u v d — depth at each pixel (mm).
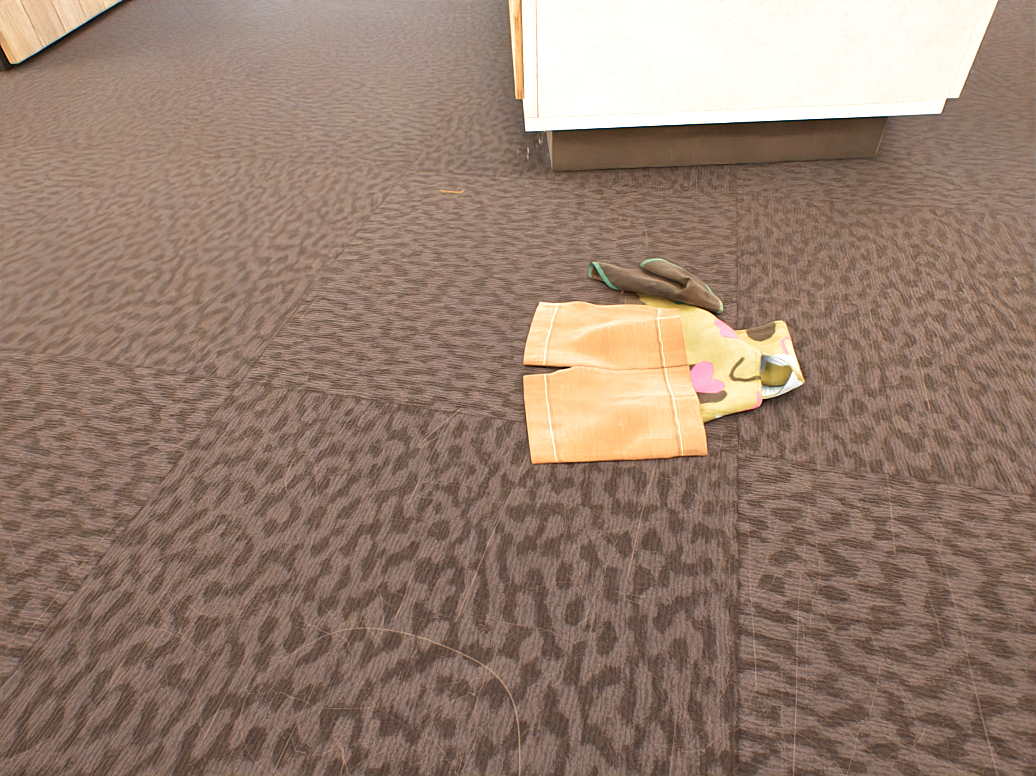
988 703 433
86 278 842
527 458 599
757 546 525
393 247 872
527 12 832
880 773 405
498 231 893
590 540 534
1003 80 1246
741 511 550
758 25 852
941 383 653
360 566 522
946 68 897
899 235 856
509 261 838
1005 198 919
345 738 429
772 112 929
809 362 682
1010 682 442
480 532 543
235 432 634
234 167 1070
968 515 540
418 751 422
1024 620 473
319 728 434
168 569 525
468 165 1045
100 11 1755
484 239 879
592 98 907
